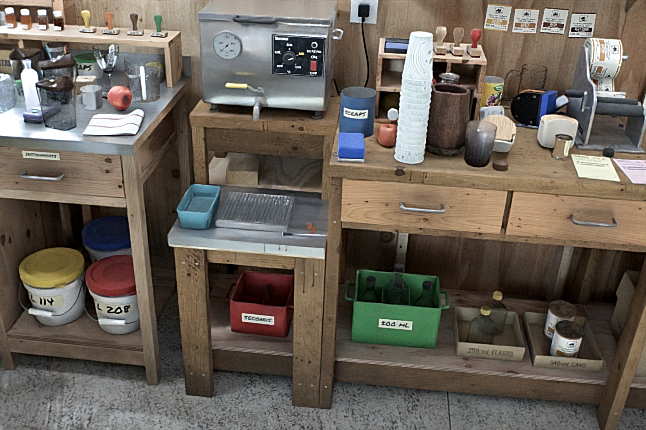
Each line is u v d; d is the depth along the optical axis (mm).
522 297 2812
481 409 2303
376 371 2295
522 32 2231
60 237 2692
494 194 1828
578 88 2077
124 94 2065
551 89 2310
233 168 2264
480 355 2296
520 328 2354
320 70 1973
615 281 2754
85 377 2365
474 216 1865
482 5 2204
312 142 2126
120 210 2825
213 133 2144
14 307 2373
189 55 2484
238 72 2036
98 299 2250
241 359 2328
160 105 2153
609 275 2744
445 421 2250
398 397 2340
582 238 1864
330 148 2109
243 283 2481
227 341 2332
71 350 2309
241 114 2109
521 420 2264
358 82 2366
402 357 2293
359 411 2276
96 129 1947
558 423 2257
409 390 2371
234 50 1994
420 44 1696
